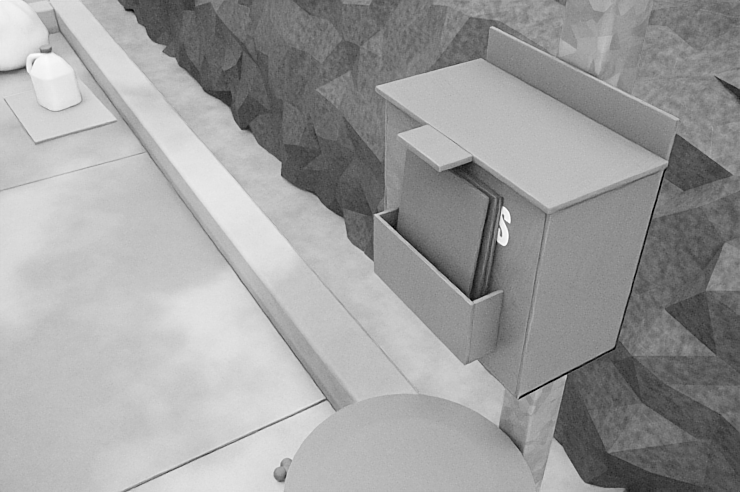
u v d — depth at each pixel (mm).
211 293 2250
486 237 586
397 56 1863
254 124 2962
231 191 2466
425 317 667
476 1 1584
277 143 2844
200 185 2496
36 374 1986
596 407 1572
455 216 603
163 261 2376
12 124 3122
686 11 1287
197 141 2738
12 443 1805
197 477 1726
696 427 1338
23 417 1869
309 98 2361
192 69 3369
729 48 1249
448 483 844
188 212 2597
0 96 3335
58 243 2453
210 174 2552
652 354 1329
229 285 2280
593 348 665
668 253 1287
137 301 2221
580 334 638
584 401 1609
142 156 2907
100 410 1887
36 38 3531
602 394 1546
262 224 2315
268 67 2563
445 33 1641
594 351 669
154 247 2435
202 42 3148
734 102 1183
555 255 553
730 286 1146
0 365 2012
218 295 2243
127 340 2089
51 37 3896
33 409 1890
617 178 539
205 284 2284
